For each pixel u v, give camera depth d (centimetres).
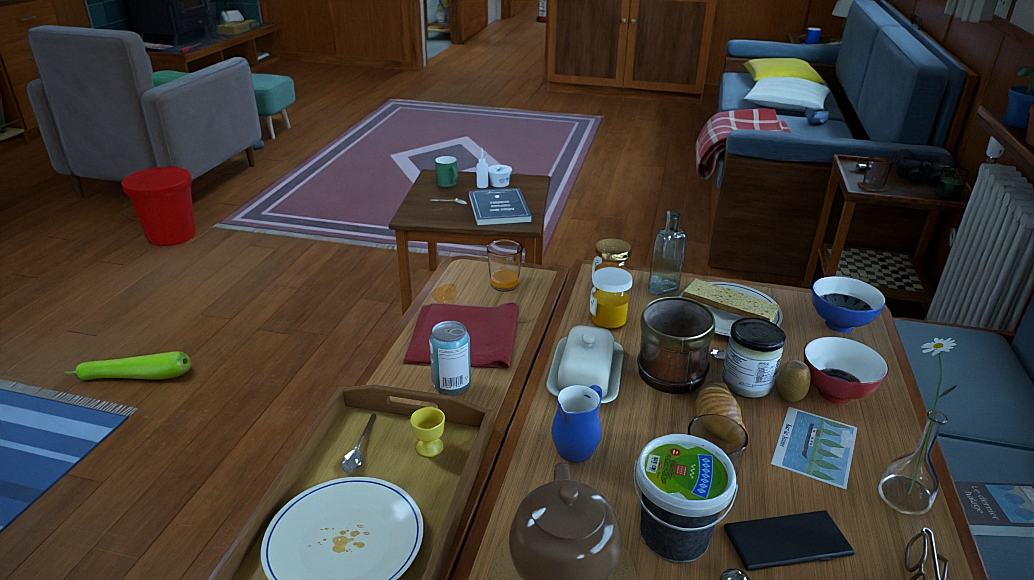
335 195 370.4
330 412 109.1
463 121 479.5
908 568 88.8
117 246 319.5
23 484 197.1
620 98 533.4
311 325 267.2
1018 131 197.5
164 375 234.0
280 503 96.5
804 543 92.1
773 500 99.4
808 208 287.0
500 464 104.8
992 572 121.9
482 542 92.6
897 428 112.6
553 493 82.5
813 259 290.3
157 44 519.7
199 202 361.6
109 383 236.1
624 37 509.8
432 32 731.9
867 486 101.9
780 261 301.1
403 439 107.7
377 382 120.9
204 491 196.3
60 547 179.7
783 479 102.9
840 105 431.9
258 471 203.0
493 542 92.6
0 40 402.3
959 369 171.2
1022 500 132.4
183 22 528.5
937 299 238.7
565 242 328.8
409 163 411.2
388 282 295.3
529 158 420.8
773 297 146.4
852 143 273.5
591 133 461.6
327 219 345.5
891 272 267.1
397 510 94.0
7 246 318.0
